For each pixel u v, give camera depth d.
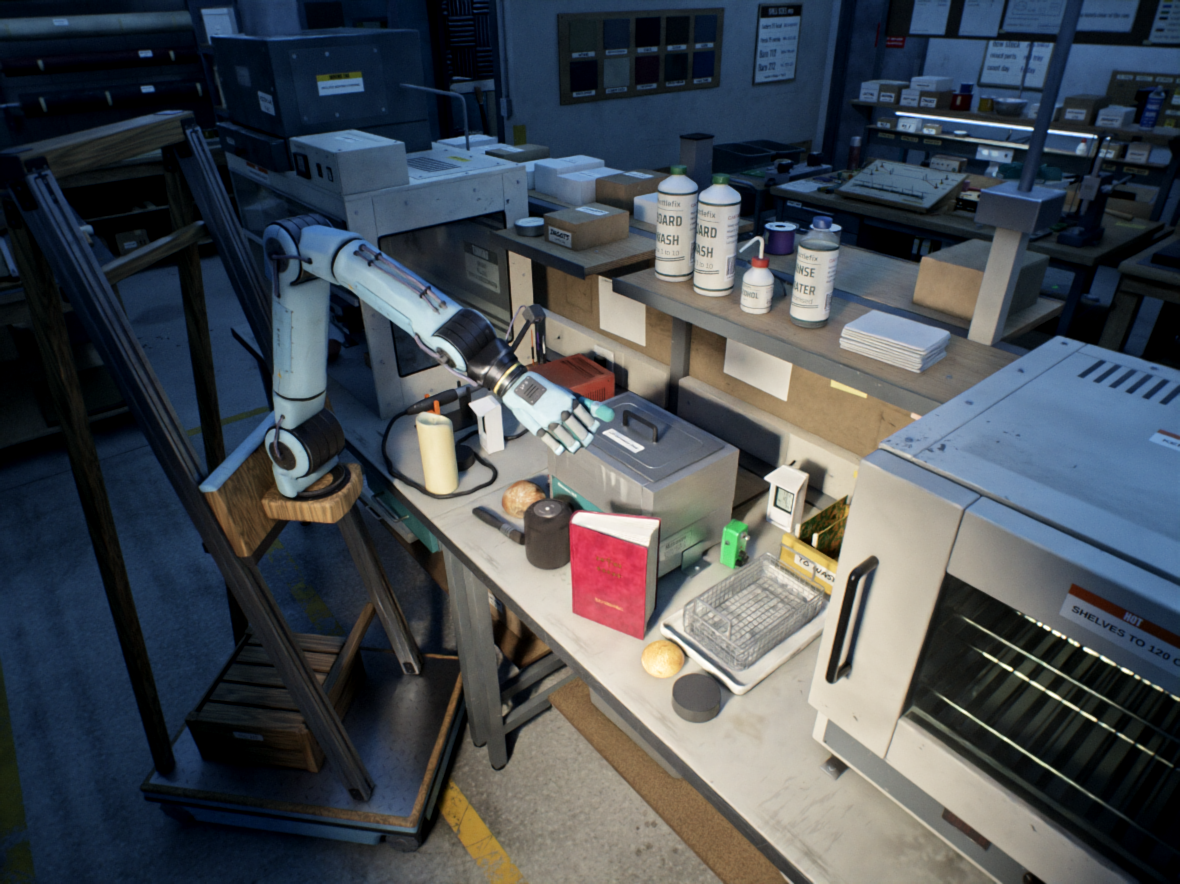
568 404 1.053
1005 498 0.769
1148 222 3.649
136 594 2.812
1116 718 1.027
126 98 5.824
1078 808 0.916
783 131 7.117
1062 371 1.016
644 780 1.898
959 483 0.804
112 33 5.715
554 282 2.375
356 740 2.037
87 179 5.655
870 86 4.379
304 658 1.672
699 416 1.990
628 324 2.150
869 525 0.867
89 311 1.225
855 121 7.233
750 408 1.860
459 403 2.086
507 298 2.330
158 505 3.309
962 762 0.878
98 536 1.513
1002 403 0.942
